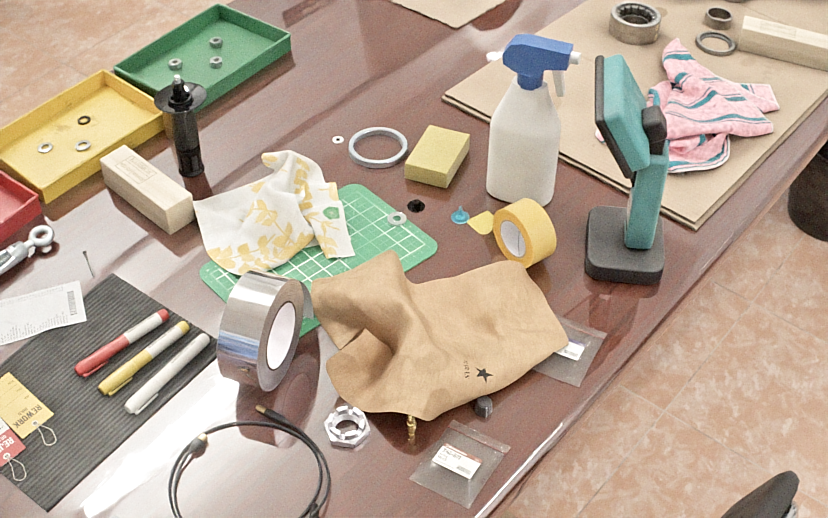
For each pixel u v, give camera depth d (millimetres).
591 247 1388
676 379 2262
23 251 1362
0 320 1300
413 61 1711
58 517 1110
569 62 1317
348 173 1514
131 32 3110
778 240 2573
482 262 1402
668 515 2029
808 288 2464
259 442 1193
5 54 3031
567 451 2126
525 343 1272
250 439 1196
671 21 1811
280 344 1254
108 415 1204
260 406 1219
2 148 1533
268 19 1790
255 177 1502
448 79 1680
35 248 1392
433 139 1528
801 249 2555
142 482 1148
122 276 1361
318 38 1751
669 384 2252
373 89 1655
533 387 1263
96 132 1561
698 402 2221
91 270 1363
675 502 2050
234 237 1396
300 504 1140
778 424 2187
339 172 1515
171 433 1196
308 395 1242
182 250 1397
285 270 1375
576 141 1564
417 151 1508
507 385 1252
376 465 1179
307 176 1498
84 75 2952
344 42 1744
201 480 1155
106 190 1476
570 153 1544
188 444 1182
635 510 2035
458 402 1216
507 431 1218
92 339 1283
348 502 1145
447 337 1278
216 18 1781
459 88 1644
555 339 1285
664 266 1410
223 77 1615
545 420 1231
